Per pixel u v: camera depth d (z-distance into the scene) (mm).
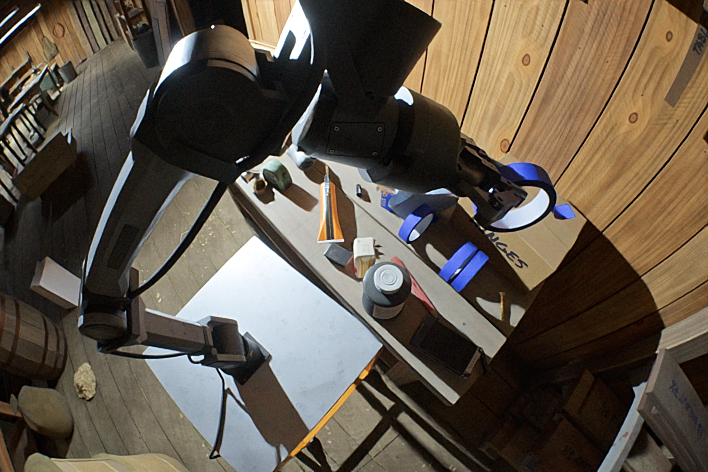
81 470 460
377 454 1105
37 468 326
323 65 112
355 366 594
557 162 624
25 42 2692
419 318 594
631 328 642
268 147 136
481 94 684
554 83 500
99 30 4375
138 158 129
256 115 126
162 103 100
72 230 1748
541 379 1112
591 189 579
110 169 2079
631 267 569
